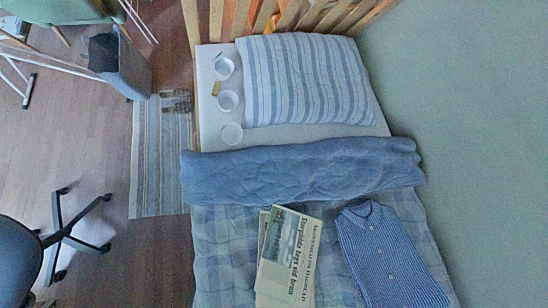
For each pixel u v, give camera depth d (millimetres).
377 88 644
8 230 539
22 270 500
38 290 827
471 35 408
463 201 443
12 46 704
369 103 508
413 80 530
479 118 406
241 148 497
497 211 390
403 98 561
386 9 559
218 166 453
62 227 817
